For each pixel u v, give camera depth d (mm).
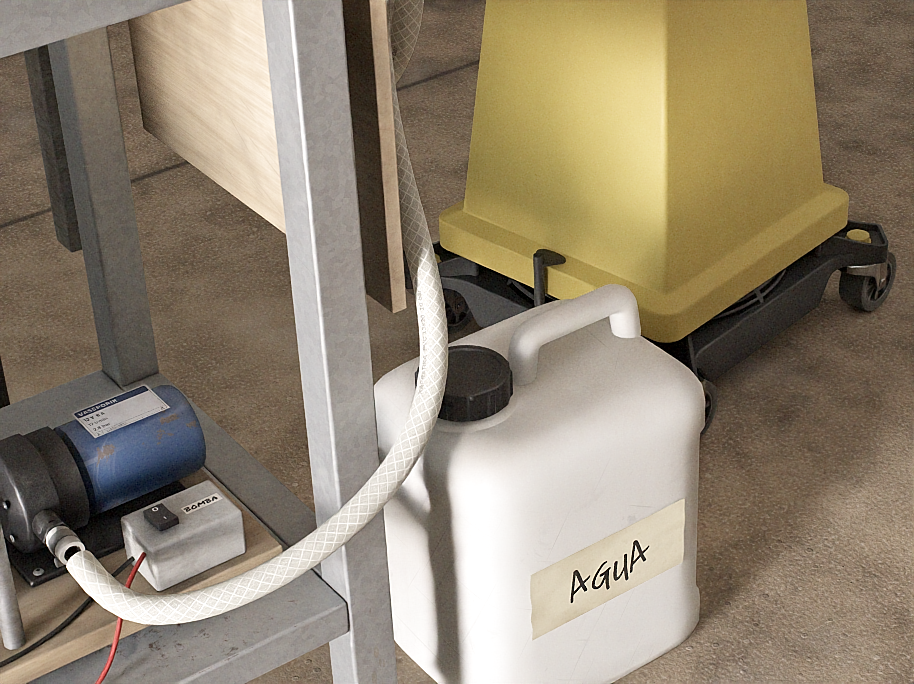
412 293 2074
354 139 1332
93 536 1474
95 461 1447
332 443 1382
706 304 1901
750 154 1926
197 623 1446
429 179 2424
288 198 1300
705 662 1680
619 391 1545
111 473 1453
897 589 1748
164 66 1552
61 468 1432
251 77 1430
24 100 2661
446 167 2448
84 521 1458
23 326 2179
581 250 1942
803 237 1996
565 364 1580
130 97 2654
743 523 1835
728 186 1913
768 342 2088
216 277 2250
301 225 1298
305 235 1299
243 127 1471
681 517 1616
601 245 1921
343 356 1352
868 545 1800
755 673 1666
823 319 2121
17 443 1435
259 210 1499
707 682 1659
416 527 1593
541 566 1539
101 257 1642
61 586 1436
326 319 1328
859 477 1886
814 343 2083
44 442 1441
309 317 1339
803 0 1923
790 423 1964
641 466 1553
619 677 1660
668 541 1619
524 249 1977
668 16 1774
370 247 1368
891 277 2134
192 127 1549
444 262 2047
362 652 1492
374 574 1463
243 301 2203
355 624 1474
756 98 1908
